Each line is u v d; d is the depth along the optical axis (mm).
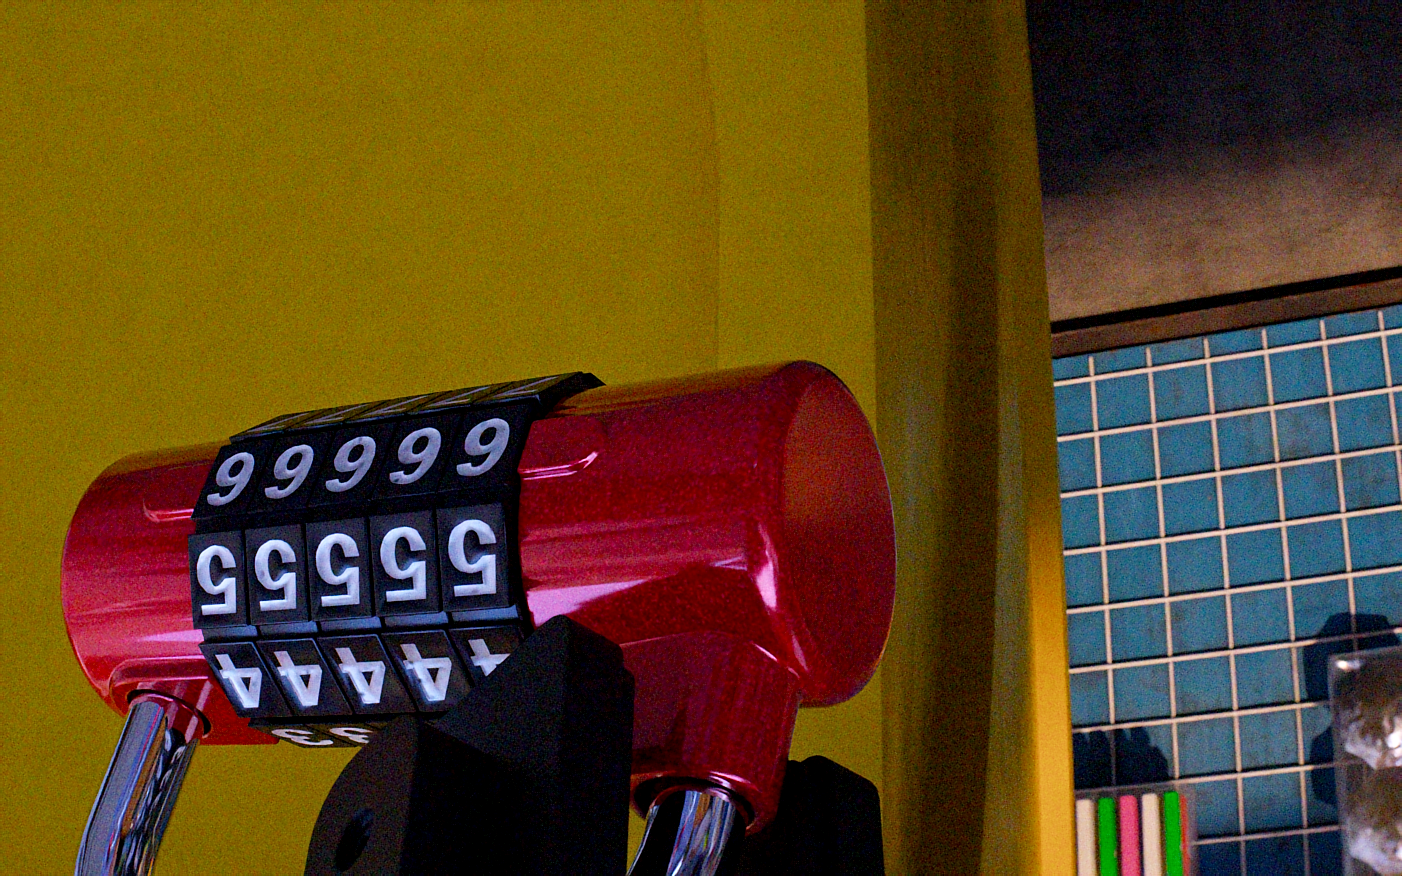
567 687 136
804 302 459
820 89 482
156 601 176
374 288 509
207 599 172
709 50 495
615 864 129
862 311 455
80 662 183
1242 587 1468
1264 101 1671
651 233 499
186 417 505
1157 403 1561
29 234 542
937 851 450
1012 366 836
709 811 145
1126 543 1521
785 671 154
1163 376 1568
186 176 538
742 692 150
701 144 507
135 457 191
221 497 175
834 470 163
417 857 127
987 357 715
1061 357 1624
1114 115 1729
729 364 456
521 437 163
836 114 478
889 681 424
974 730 506
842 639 160
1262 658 1446
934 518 579
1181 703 1460
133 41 564
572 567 157
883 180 492
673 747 147
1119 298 1661
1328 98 1645
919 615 508
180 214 533
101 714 474
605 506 157
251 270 520
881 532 172
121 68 560
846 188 469
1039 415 925
